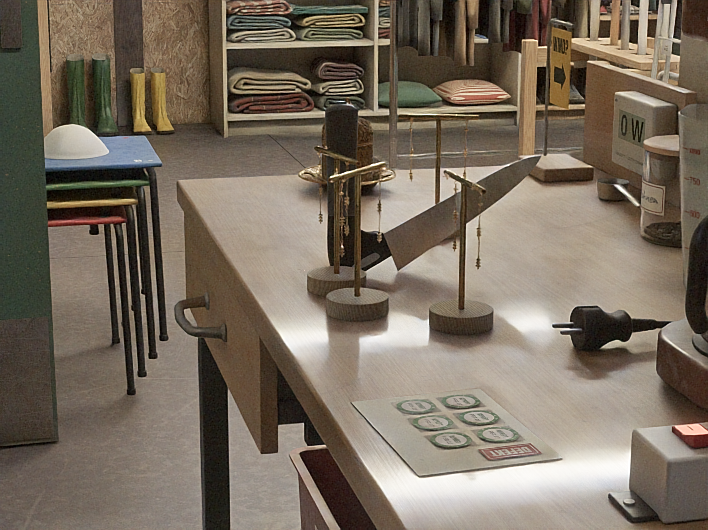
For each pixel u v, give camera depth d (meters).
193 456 3.309
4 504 3.053
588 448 1.054
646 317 1.363
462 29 5.543
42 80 6.384
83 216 3.629
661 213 1.612
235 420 3.527
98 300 4.498
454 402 1.138
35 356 3.310
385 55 7.748
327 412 1.125
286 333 1.312
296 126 7.335
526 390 1.171
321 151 1.439
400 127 7.462
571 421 1.105
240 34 7.197
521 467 1.020
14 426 3.336
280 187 1.910
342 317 1.350
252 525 2.963
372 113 7.363
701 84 1.834
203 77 7.567
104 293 4.572
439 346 1.278
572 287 1.460
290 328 1.326
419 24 5.575
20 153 3.193
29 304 3.279
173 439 3.407
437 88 7.713
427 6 5.484
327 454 2.019
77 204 3.571
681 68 1.885
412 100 7.446
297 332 1.315
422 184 1.932
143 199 3.582
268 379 1.434
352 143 1.460
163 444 3.377
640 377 1.202
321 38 7.307
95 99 7.344
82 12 7.345
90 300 4.498
